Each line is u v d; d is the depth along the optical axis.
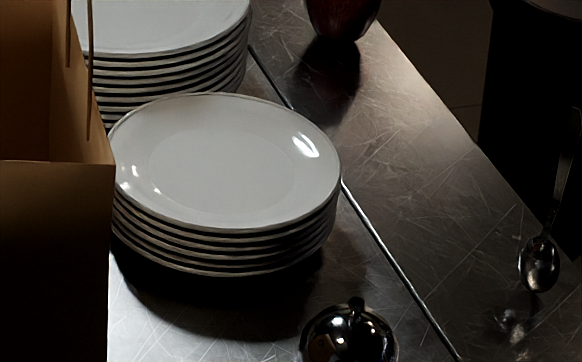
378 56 1.642
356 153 1.489
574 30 2.496
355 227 1.393
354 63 1.625
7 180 0.915
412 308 1.309
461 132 1.540
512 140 2.688
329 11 1.607
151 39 1.452
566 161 1.263
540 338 1.296
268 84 1.573
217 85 1.474
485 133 2.748
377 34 1.680
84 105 1.015
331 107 1.551
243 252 1.285
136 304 1.274
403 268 1.352
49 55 1.162
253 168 1.356
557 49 2.539
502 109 2.675
